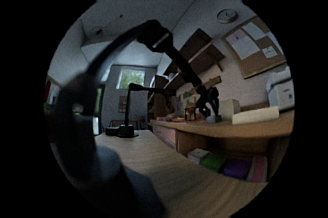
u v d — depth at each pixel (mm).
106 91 1927
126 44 102
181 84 1044
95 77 52
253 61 187
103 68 66
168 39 170
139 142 355
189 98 916
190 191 60
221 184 51
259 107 198
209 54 429
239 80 342
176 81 949
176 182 90
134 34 94
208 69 618
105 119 1783
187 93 861
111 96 2000
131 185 58
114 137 372
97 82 66
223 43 382
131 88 559
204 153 343
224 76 464
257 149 148
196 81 341
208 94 273
